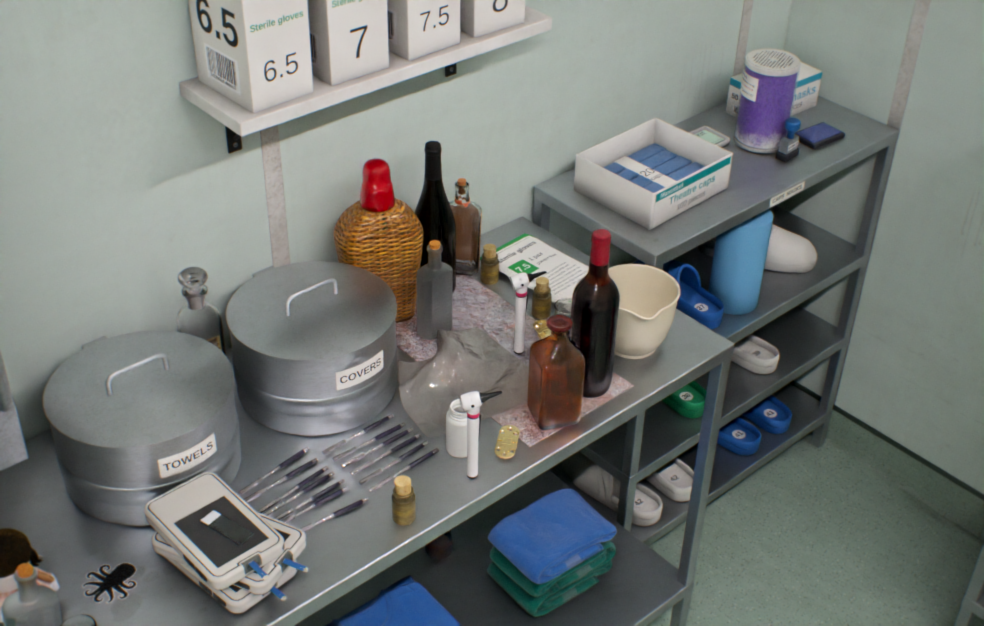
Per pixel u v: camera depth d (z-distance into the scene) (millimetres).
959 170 2686
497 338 2185
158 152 1881
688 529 2460
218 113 1786
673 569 2578
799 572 2914
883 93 2756
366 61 1870
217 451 1809
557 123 2482
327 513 1834
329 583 1726
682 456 3048
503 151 2411
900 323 2963
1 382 1570
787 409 3140
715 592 2858
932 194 2760
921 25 2621
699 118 2758
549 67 2390
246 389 1962
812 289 2810
